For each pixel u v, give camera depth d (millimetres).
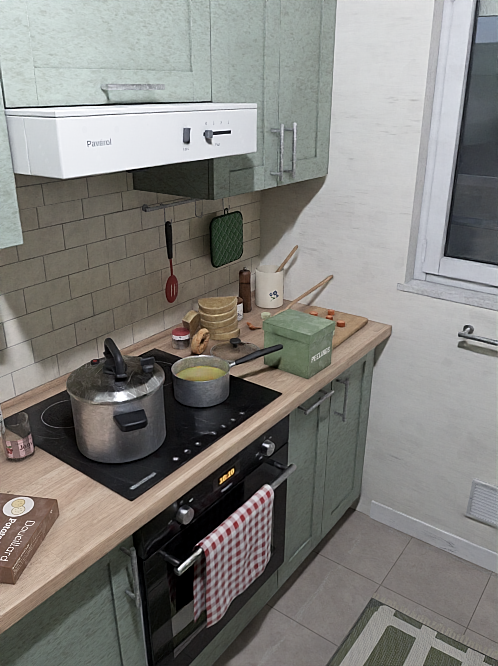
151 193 1840
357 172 2046
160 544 1309
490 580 2174
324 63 1887
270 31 1622
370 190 2038
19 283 1530
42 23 1079
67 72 1139
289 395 1662
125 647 1335
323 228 2201
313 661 1864
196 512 1399
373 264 2123
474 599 2092
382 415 2309
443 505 2268
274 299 2297
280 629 1978
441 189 1939
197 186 1619
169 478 1306
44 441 1429
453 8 1740
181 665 1517
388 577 2192
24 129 1043
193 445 1417
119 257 1795
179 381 1571
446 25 1786
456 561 2265
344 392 1952
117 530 1152
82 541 1121
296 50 1758
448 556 2290
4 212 1103
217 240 2066
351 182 2072
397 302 2113
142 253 1873
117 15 1209
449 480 2216
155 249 1916
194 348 1876
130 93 1278
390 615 2025
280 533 1824
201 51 1423
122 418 1270
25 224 1503
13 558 1021
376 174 2005
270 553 1640
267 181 1785
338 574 2207
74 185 1597
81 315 1727
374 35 1857
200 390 1558
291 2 1668
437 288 2026
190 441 1433
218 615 1462
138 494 1244
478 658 1863
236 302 1997
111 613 1275
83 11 1142
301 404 1781
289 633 1963
